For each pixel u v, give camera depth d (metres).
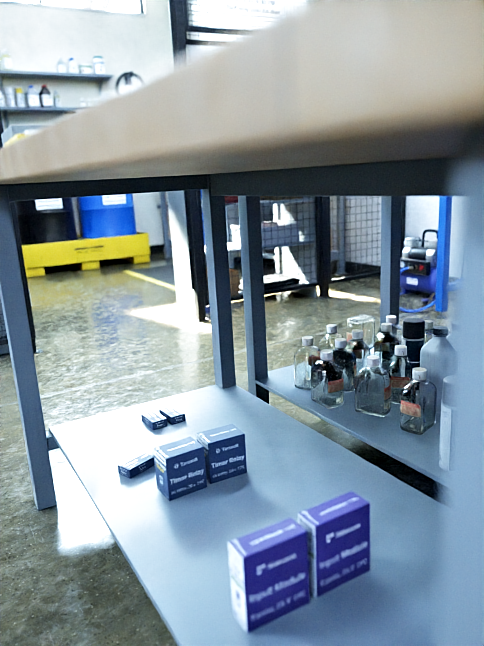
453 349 0.200
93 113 0.396
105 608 1.160
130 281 4.973
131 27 6.169
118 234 5.877
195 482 1.173
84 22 5.922
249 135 0.227
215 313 1.693
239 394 1.689
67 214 5.637
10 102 5.630
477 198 0.181
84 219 5.875
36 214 5.456
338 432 1.881
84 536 1.401
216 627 0.820
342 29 0.172
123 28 6.129
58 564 1.303
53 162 0.524
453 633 0.226
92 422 1.548
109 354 2.880
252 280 1.722
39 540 1.395
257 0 3.218
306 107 0.193
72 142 0.456
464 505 0.209
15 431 2.028
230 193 1.498
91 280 5.136
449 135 0.225
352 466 1.243
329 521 0.847
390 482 1.172
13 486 1.655
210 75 0.245
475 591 0.212
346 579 0.892
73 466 1.312
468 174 0.183
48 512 1.513
